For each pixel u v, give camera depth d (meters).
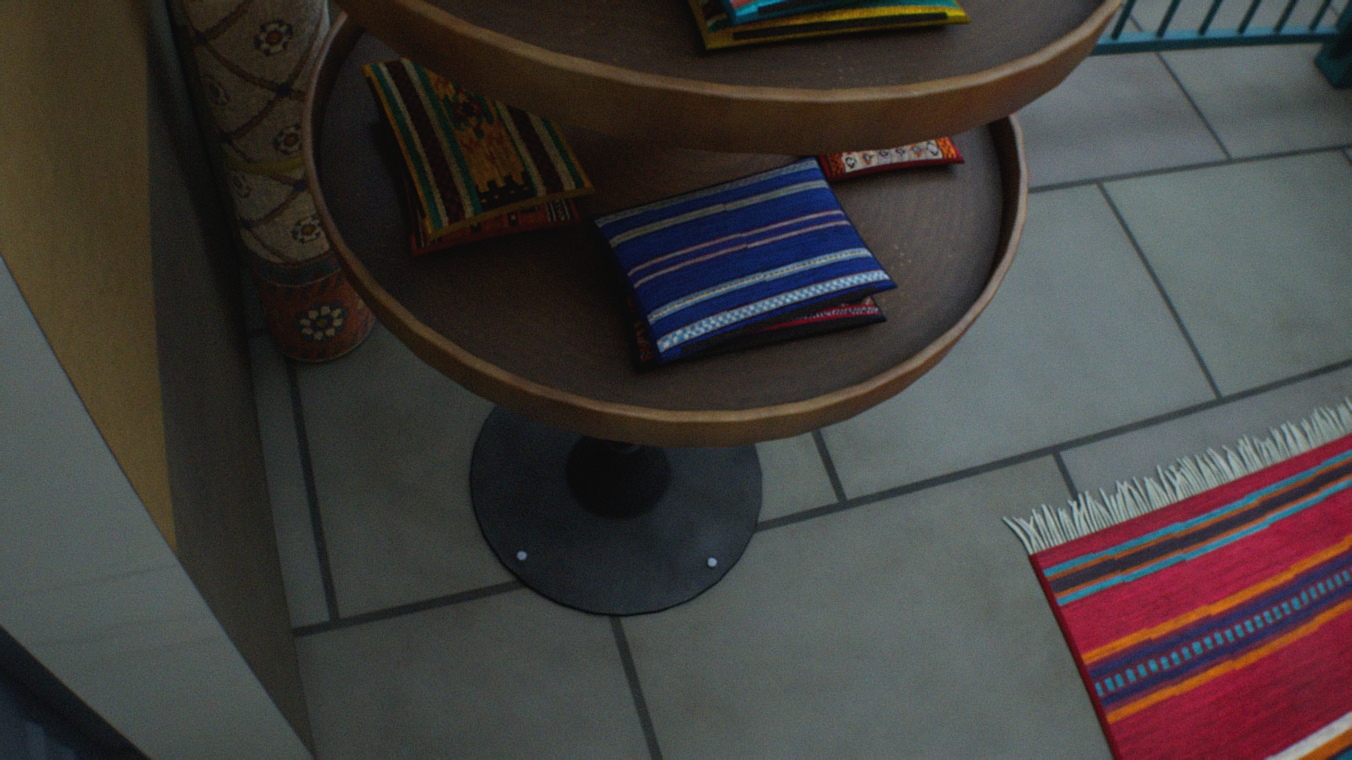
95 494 0.619
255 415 1.360
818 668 1.278
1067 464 1.434
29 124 0.512
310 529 1.317
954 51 0.574
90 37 0.689
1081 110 1.772
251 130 1.078
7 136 0.470
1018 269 1.589
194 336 0.978
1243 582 1.359
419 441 1.385
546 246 0.815
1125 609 1.331
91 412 0.558
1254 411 1.501
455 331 0.774
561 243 0.817
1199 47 1.736
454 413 1.407
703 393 0.764
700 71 0.549
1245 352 1.553
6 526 0.618
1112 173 1.706
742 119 0.512
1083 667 1.291
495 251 0.810
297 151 1.122
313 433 1.379
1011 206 0.845
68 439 0.567
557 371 0.765
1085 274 1.596
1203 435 1.473
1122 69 1.839
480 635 1.270
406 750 1.198
